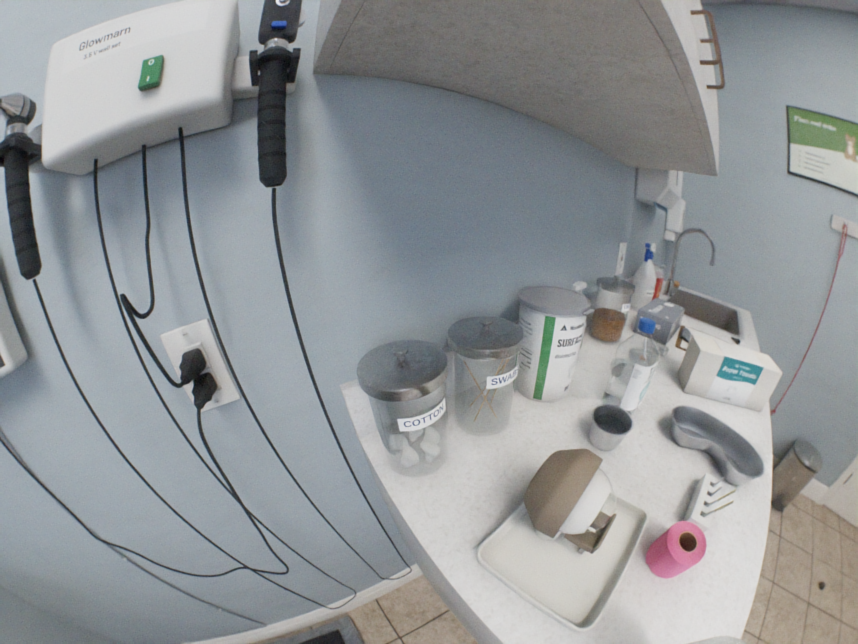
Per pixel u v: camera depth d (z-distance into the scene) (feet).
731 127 2.204
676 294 3.873
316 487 1.265
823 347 1.791
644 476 0.975
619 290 1.900
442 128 1.005
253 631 1.174
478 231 1.352
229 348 0.799
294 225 0.821
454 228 1.257
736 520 0.603
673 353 1.953
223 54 0.277
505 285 1.625
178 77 0.226
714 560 0.502
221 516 0.895
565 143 1.502
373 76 0.725
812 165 1.221
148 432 0.590
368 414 1.263
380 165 0.927
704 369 1.336
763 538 0.456
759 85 1.341
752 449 0.797
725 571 0.437
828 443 1.571
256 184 0.674
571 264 2.021
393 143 0.916
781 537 1.526
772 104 1.341
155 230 0.478
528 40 0.508
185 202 0.460
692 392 1.431
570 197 1.728
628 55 0.459
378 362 0.961
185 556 0.725
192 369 0.621
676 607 0.412
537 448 1.218
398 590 2.372
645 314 2.195
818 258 1.661
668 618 0.388
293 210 0.797
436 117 0.965
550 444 1.234
